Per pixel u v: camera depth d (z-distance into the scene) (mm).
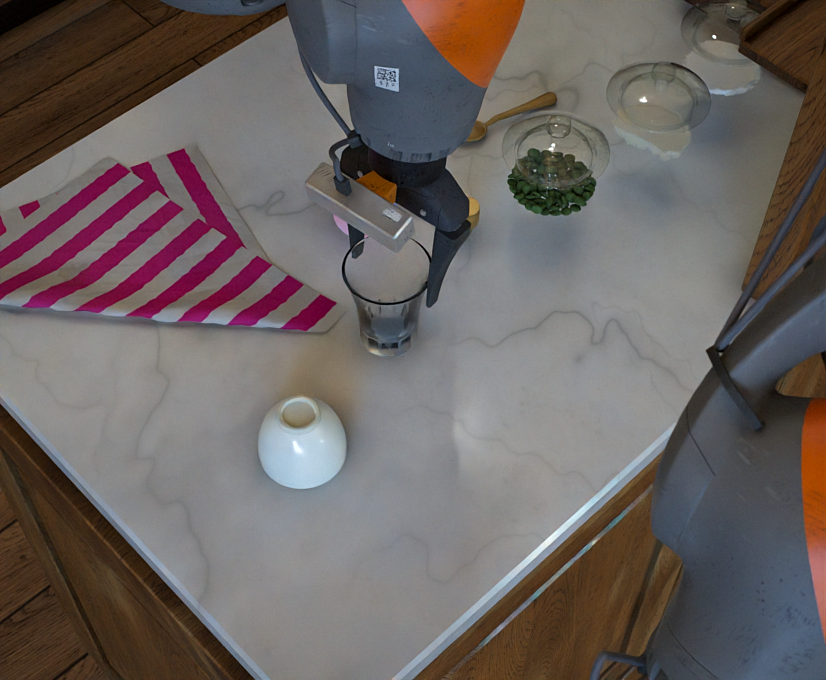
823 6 1148
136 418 1167
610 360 1208
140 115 1387
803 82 1095
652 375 1198
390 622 1056
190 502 1119
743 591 646
